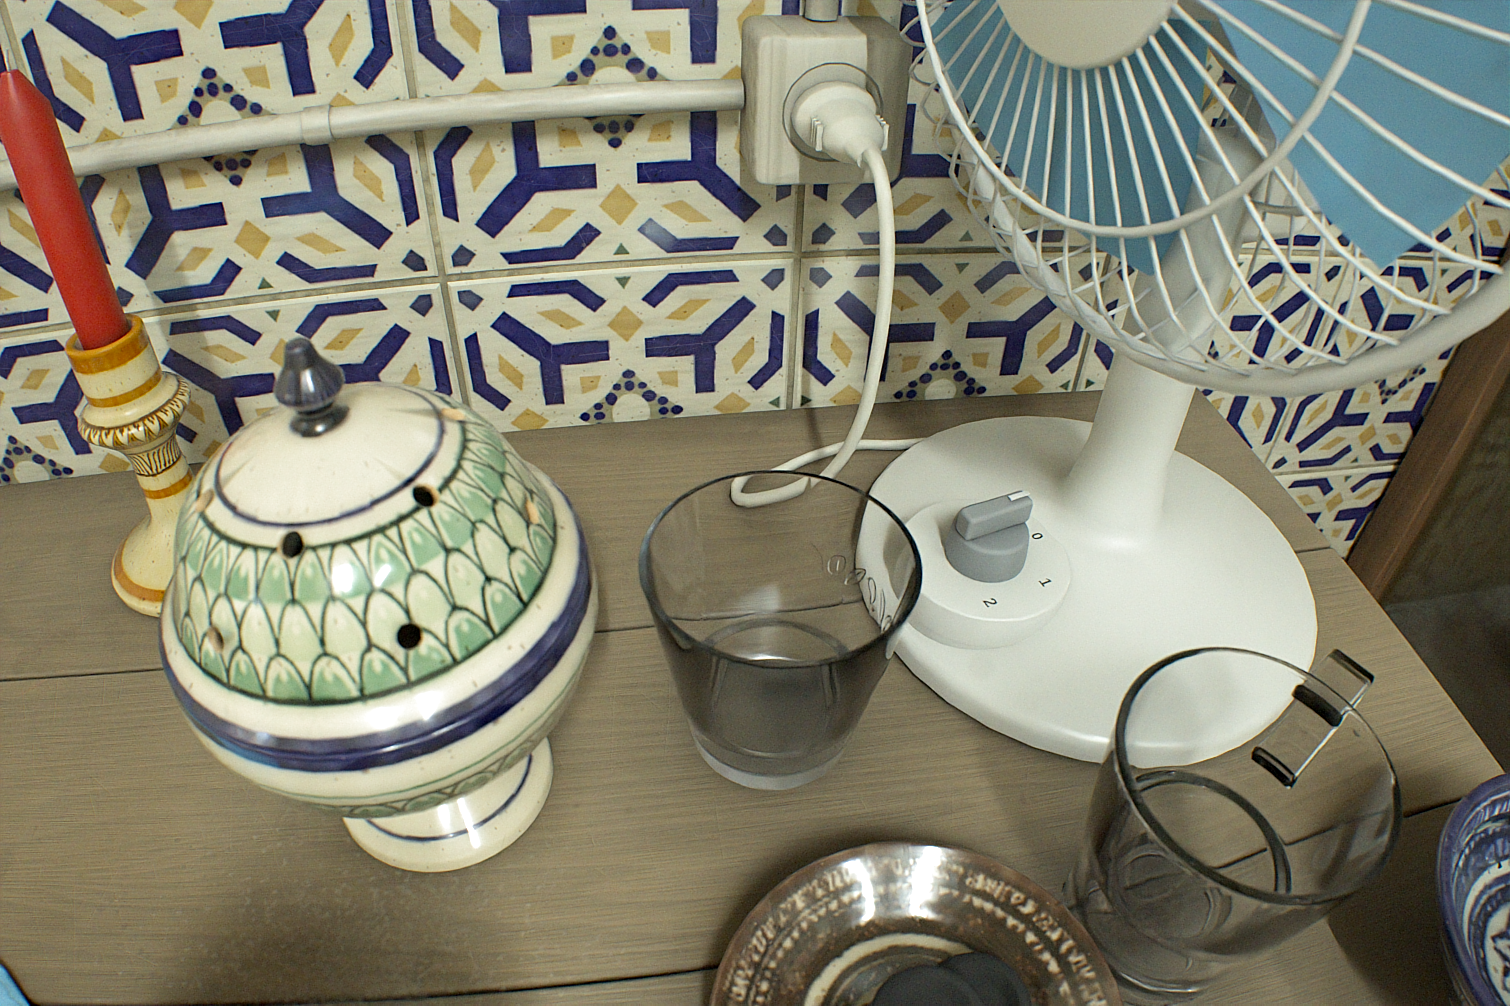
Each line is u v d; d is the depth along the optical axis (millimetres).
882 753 335
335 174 377
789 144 366
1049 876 298
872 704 352
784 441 476
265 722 207
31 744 317
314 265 403
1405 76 151
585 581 256
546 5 348
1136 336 292
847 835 310
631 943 278
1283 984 265
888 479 429
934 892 276
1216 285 294
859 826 312
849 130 326
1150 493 354
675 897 291
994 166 275
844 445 373
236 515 205
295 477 208
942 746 338
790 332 476
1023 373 514
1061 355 509
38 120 261
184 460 372
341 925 276
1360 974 265
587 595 256
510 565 230
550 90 361
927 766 331
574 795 318
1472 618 704
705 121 393
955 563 354
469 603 219
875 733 342
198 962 261
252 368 431
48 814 295
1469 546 685
